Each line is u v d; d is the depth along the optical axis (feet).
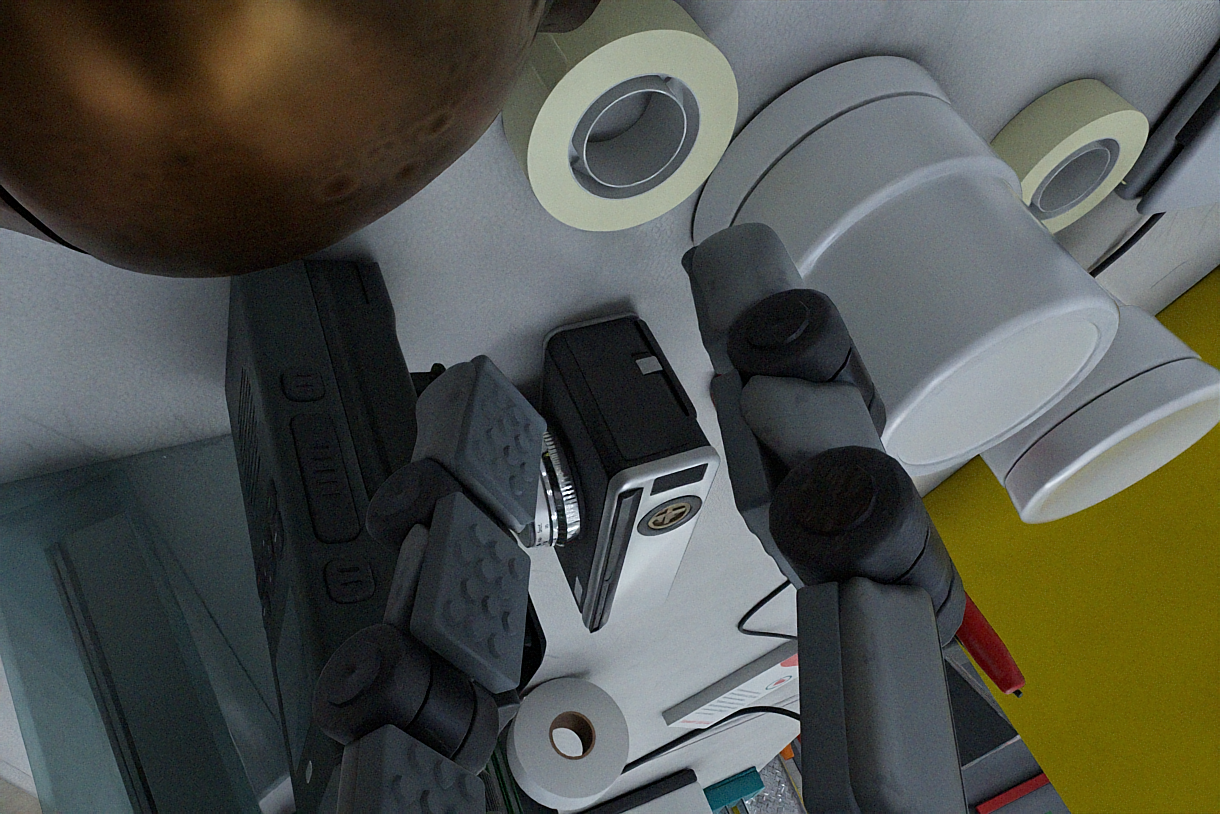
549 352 0.880
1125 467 1.067
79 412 0.721
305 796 0.519
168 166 0.198
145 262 0.247
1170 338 0.982
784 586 1.953
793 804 12.651
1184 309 1.490
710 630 2.036
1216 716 1.411
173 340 0.699
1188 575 1.457
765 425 0.267
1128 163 0.949
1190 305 1.484
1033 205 0.992
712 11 0.650
